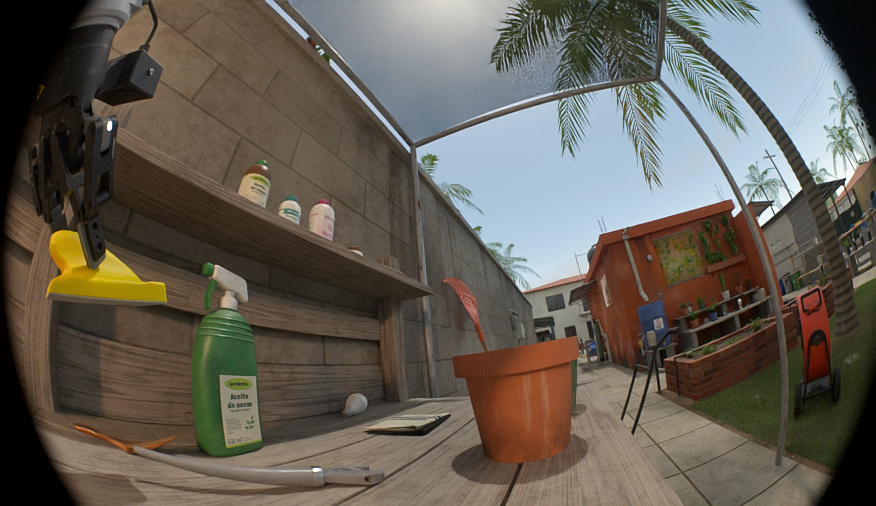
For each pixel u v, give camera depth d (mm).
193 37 345
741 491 325
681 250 4540
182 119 381
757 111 1226
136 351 236
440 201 2099
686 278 4350
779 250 4490
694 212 4472
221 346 272
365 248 1053
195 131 424
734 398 1217
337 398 685
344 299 869
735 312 3149
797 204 3135
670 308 4380
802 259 3184
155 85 99
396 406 761
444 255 1886
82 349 120
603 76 1190
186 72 361
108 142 56
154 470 97
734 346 1618
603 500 124
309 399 595
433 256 1696
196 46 366
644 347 4423
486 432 278
